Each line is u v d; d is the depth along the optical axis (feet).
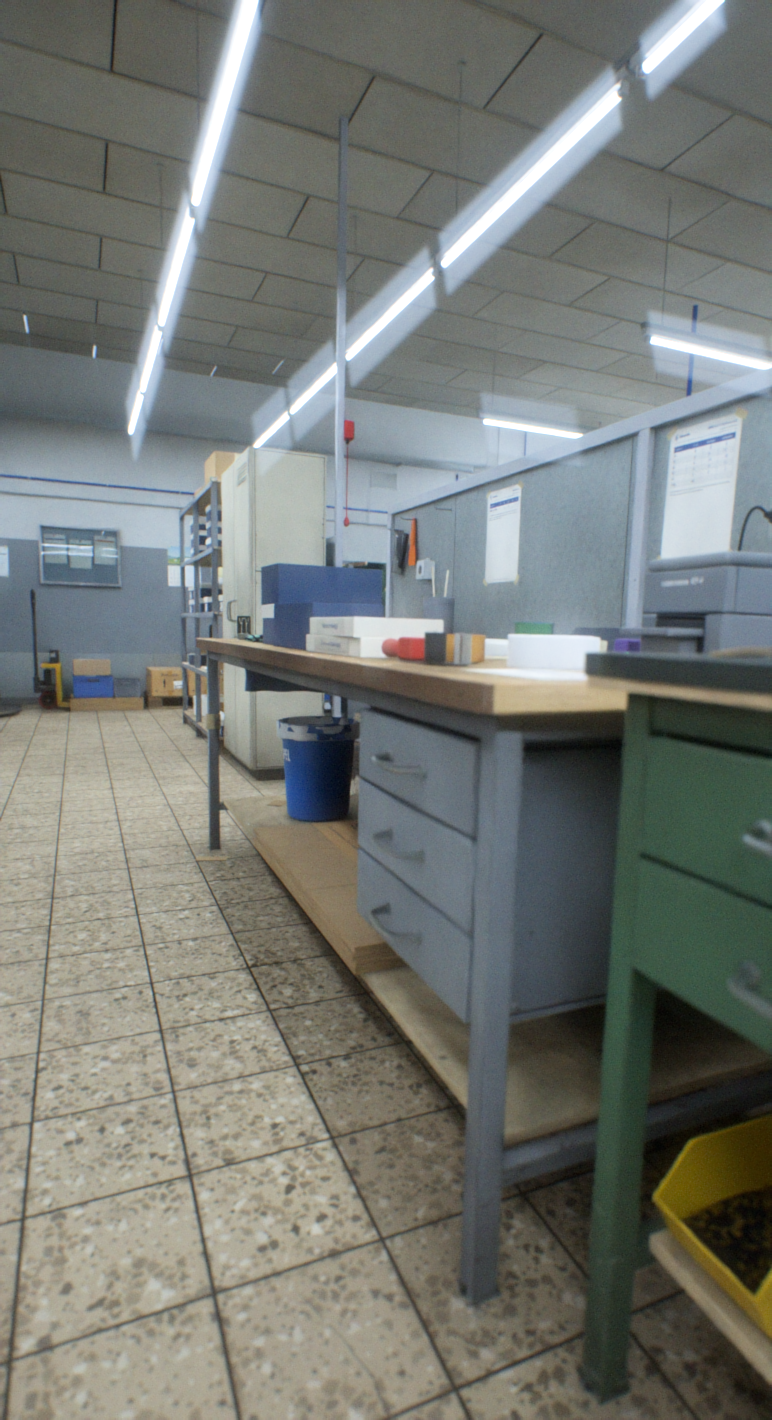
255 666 7.261
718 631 3.734
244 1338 3.243
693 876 2.464
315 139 14.059
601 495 6.578
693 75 12.191
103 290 20.754
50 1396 2.978
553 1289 3.529
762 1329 2.563
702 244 17.428
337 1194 4.079
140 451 27.090
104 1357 3.142
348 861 6.976
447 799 3.451
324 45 11.771
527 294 20.259
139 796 13.214
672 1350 3.245
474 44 11.673
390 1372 3.113
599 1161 2.964
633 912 2.725
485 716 3.132
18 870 9.161
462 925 3.358
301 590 7.375
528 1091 3.889
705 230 16.830
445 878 3.500
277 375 27.347
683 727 2.483
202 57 12.109
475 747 3.192
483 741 3.155
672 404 5.674
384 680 3.836
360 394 29.379
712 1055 4.275
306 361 25.797
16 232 17.774
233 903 8.278
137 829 11.114
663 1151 4.495
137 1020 5.796
